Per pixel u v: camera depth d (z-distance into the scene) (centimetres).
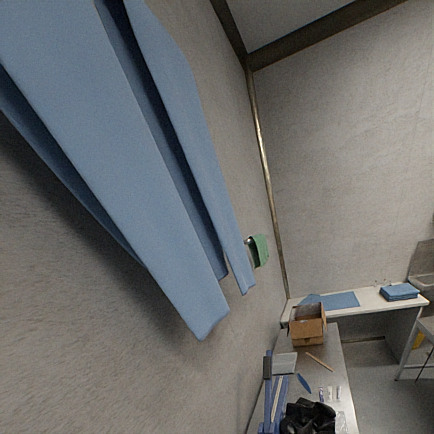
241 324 93.9
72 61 21.3
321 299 201.6
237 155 98.7
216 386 69.5
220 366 72.9
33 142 21.4
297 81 117.9
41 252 27.1
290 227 174.5
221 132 82.5
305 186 153.0
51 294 27.9
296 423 82.3
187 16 62.7
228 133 89.3
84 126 22.1
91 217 33.3
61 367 28.6
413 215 159.5
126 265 39.0
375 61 110.4
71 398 29.6
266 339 135.1
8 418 23.6
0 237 23.6
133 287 40.2
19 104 20.2
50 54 19.6
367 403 176.8
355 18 101.8
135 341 40.1
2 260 23.7
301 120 128.8
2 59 16.6
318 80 116.9
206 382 63.7
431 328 127.2
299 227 173.8
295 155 141.0
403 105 120.4
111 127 25.0
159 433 44.9
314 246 184.0
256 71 116.7
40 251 27.0
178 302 35.2
